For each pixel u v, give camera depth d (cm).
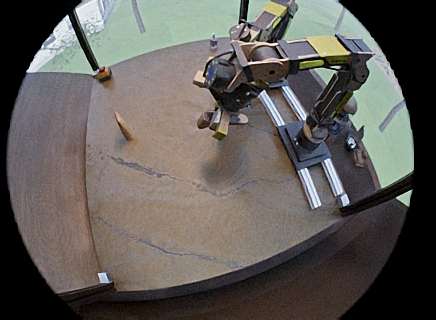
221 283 118.5
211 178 63.8
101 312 89.9
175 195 61.5
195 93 78.6
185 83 81.2
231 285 114.5
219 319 87.7
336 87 37.2
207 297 107.8
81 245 73.7
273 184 62.8
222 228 57.3
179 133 70.6
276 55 28.8
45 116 87.5
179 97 77.8
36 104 83.6
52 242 62.0
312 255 116.6
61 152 89.0
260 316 83.1
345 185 147.0
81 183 91.0
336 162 156.6
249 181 63.3
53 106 94.6
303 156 61.4
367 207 42.0
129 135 66.3
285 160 66.3
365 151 162.0
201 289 116.4
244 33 43.2
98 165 65.5
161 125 72.1
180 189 62.3
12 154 59.9
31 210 60.1
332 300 71.7
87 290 32.0
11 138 61.4
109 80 84.9
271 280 109.3
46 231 62.3
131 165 65.6
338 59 24.9
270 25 46.5
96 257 75.9
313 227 56.3
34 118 80.0
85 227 80.7
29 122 76.1
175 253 53.9
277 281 106.7
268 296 96.9
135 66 88.3
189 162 66.1
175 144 68.8
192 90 79.4
